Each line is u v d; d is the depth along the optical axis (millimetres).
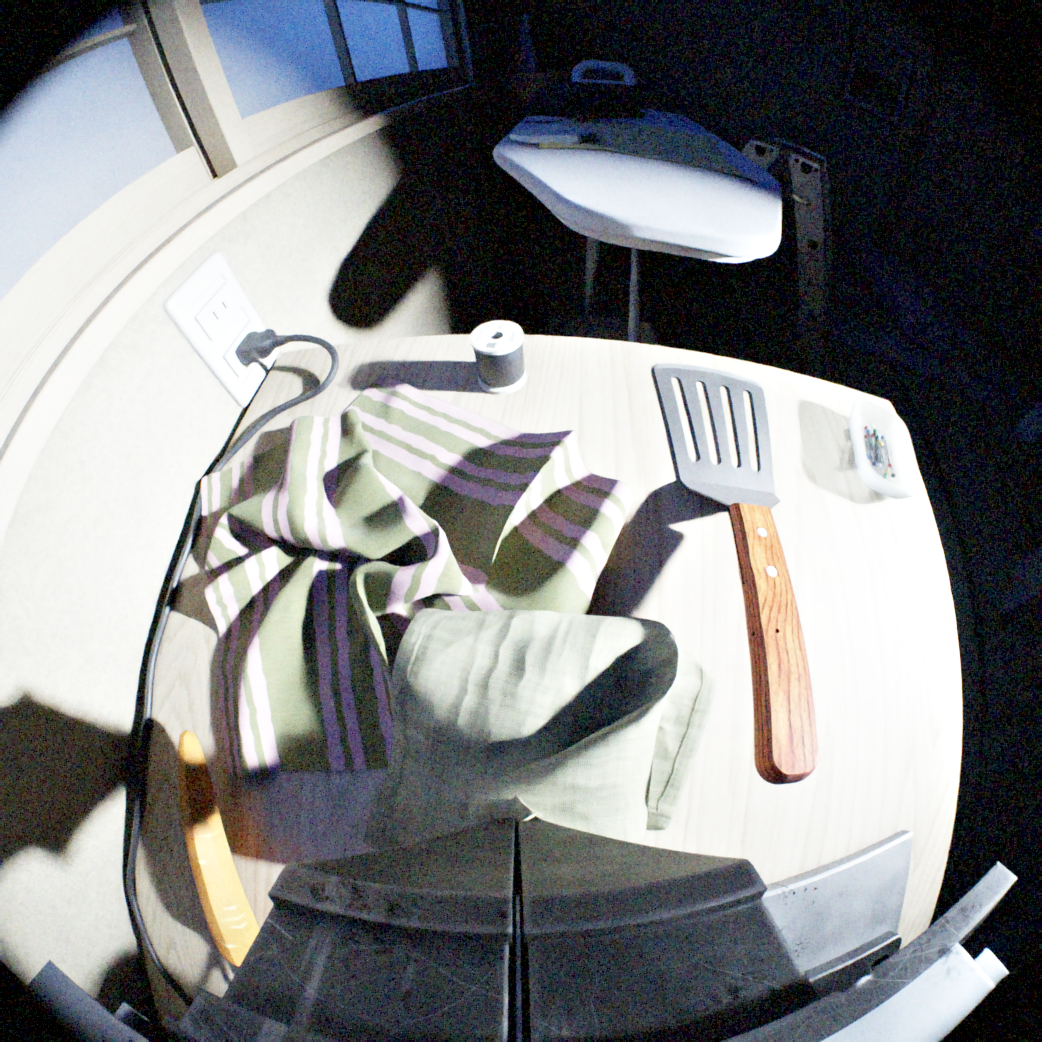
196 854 113
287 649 182
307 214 281
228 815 149
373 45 259
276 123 196
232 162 181
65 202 83
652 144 322
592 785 111
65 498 130
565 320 1057
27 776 79
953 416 1069
